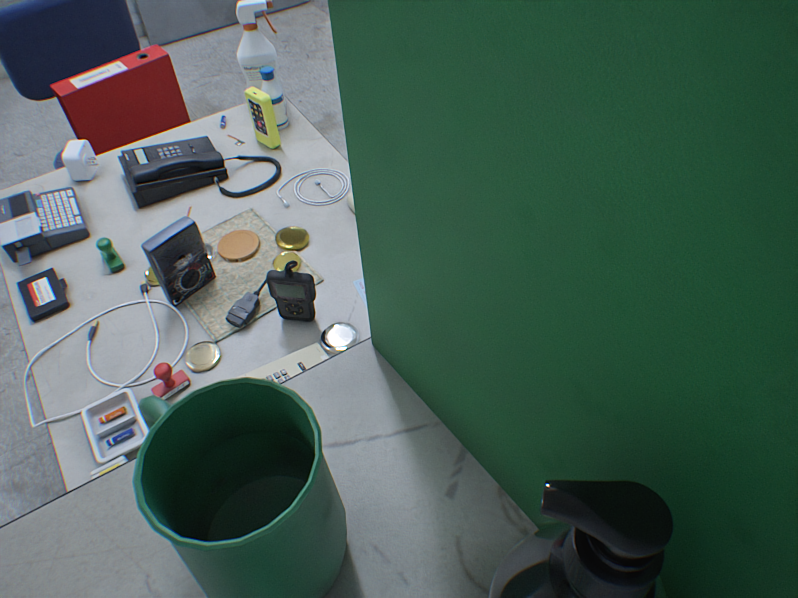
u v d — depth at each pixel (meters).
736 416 0.185
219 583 0.276
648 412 0.219
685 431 0.207
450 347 0.330
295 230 1.327
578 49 0.168
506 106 0.203
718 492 0.208
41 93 1.981
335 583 0.337
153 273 1.263
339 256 1.287
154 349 1.155
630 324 0.204
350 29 0.259
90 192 1.457
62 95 1.721
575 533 0.188
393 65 0.246
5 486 1.802
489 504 0.361
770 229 0.147
